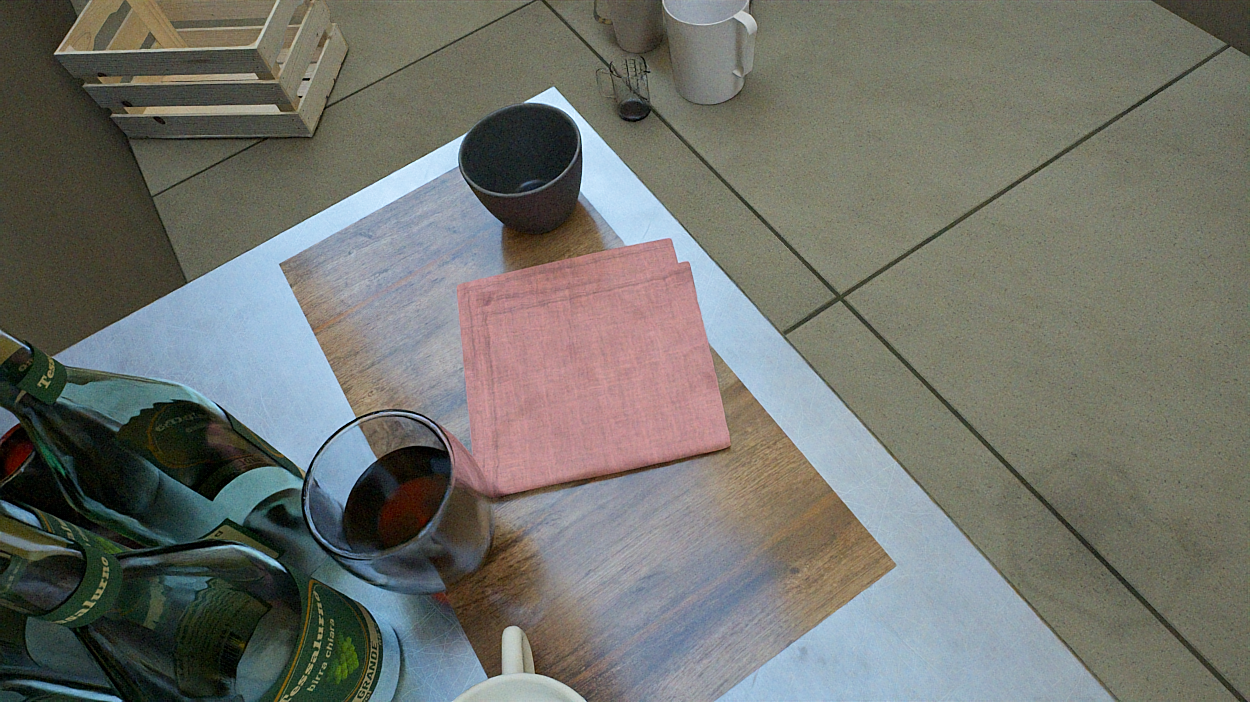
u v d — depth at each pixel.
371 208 0.653
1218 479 1.287
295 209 1.838
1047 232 1.561
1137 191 1.583
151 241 1.705
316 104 1.953
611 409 0.528
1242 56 1.725
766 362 0.538
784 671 0.441
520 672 0.412
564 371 0.547
